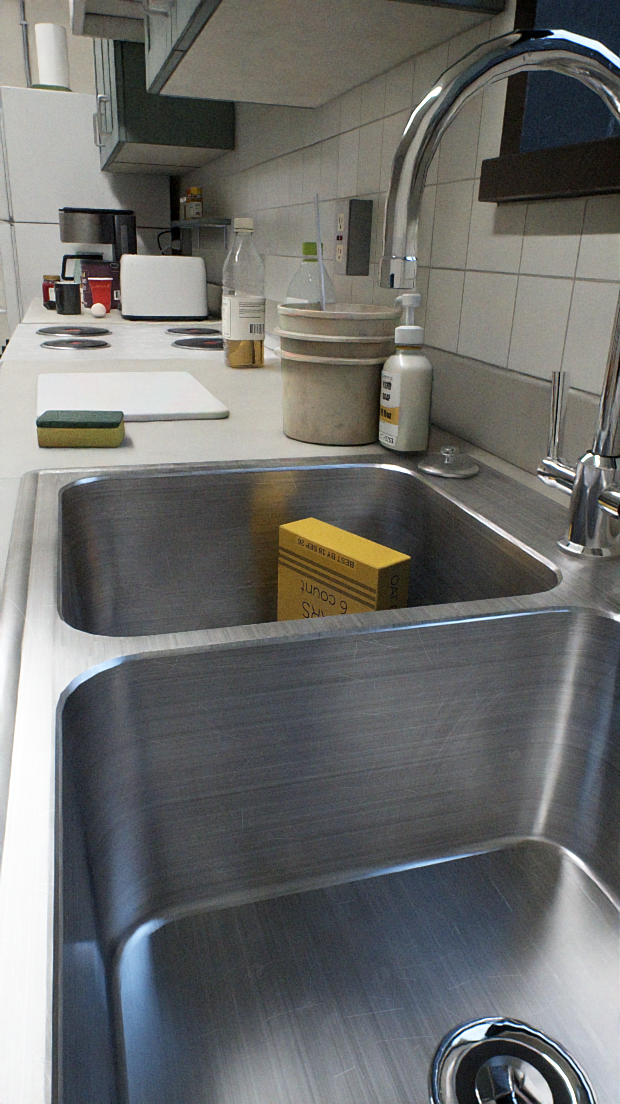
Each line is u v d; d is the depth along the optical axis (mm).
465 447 963
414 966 479
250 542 853
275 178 1825
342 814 529
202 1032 434
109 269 2665
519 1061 422
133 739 462
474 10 865
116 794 463
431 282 1091
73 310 2457
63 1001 248
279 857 525
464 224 989
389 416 900
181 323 2346
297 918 510
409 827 551
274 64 1156
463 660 519
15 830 312
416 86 1089
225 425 1035
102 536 800
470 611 517
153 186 3187
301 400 936
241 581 865
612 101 499
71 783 393
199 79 1281
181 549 832
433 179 1061
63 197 3107
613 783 537
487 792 562
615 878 538
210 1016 444
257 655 472
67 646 455
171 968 472
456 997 460
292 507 855
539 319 848
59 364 1488
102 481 784
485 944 496
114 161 2658
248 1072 414
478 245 960
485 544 696
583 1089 410
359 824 536
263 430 1014
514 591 652
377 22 924
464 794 556
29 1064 224
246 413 1113
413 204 479
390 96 1174
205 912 512
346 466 860
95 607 811
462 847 571
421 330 877
